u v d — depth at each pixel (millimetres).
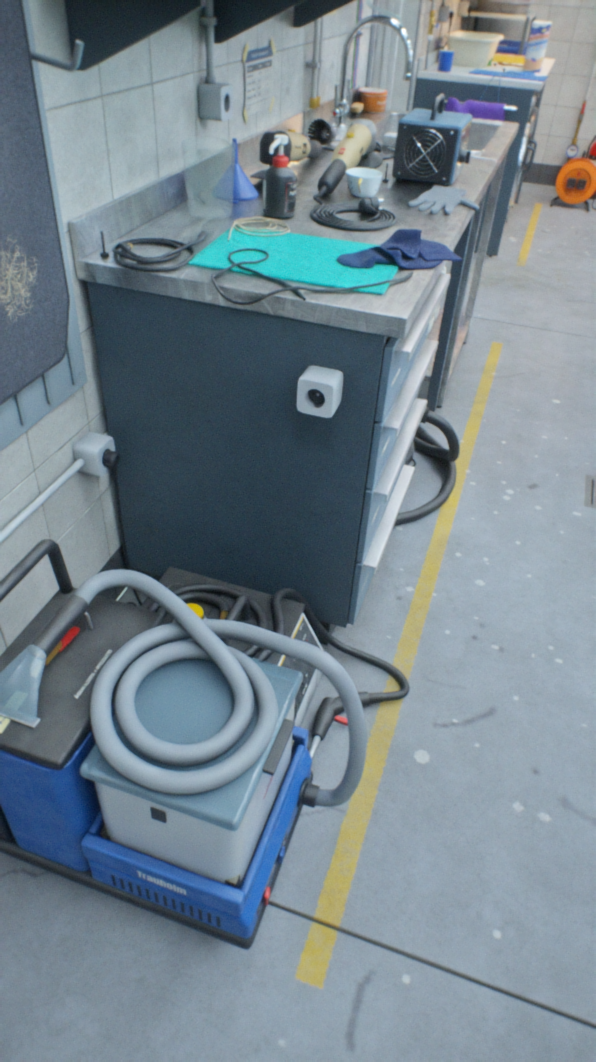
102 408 1614
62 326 1305
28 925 1285
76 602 1178
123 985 1219
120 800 1068
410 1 3532
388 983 1240
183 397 1491
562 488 2435
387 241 1527
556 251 4433
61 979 1221
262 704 1115
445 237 1591
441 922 1323
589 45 5127
